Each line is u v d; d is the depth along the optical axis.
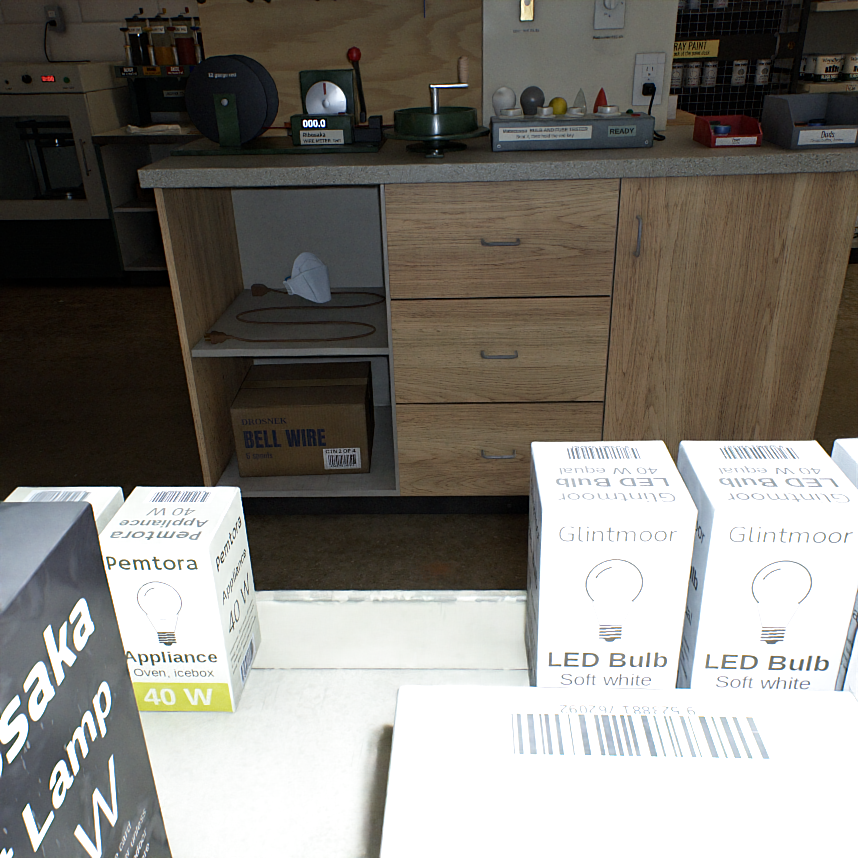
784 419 1.925
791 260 1.765
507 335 1.858
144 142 3.886
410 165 1.676
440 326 1.854
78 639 0.234
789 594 0.336
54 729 0.220
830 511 0.319
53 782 0.220
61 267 4.264
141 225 4.419
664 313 1.824
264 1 2.079
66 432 2.679
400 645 0.426
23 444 2.607
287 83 2.159
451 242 1.771
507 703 0.228
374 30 2.098
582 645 0.352
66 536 0.227
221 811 0.340
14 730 0.202
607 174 1.671
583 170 1.669
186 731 0.379
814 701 0.227
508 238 1.764
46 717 0.216
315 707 0.390
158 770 0.360
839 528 0.322
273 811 0.339
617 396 1.914
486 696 0.231
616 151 1.762
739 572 0.333
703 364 1.873
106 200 4.096
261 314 2.166
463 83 1.822
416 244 1.776
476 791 0.202
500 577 1.902
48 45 4.375
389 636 0.433
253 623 0.416
